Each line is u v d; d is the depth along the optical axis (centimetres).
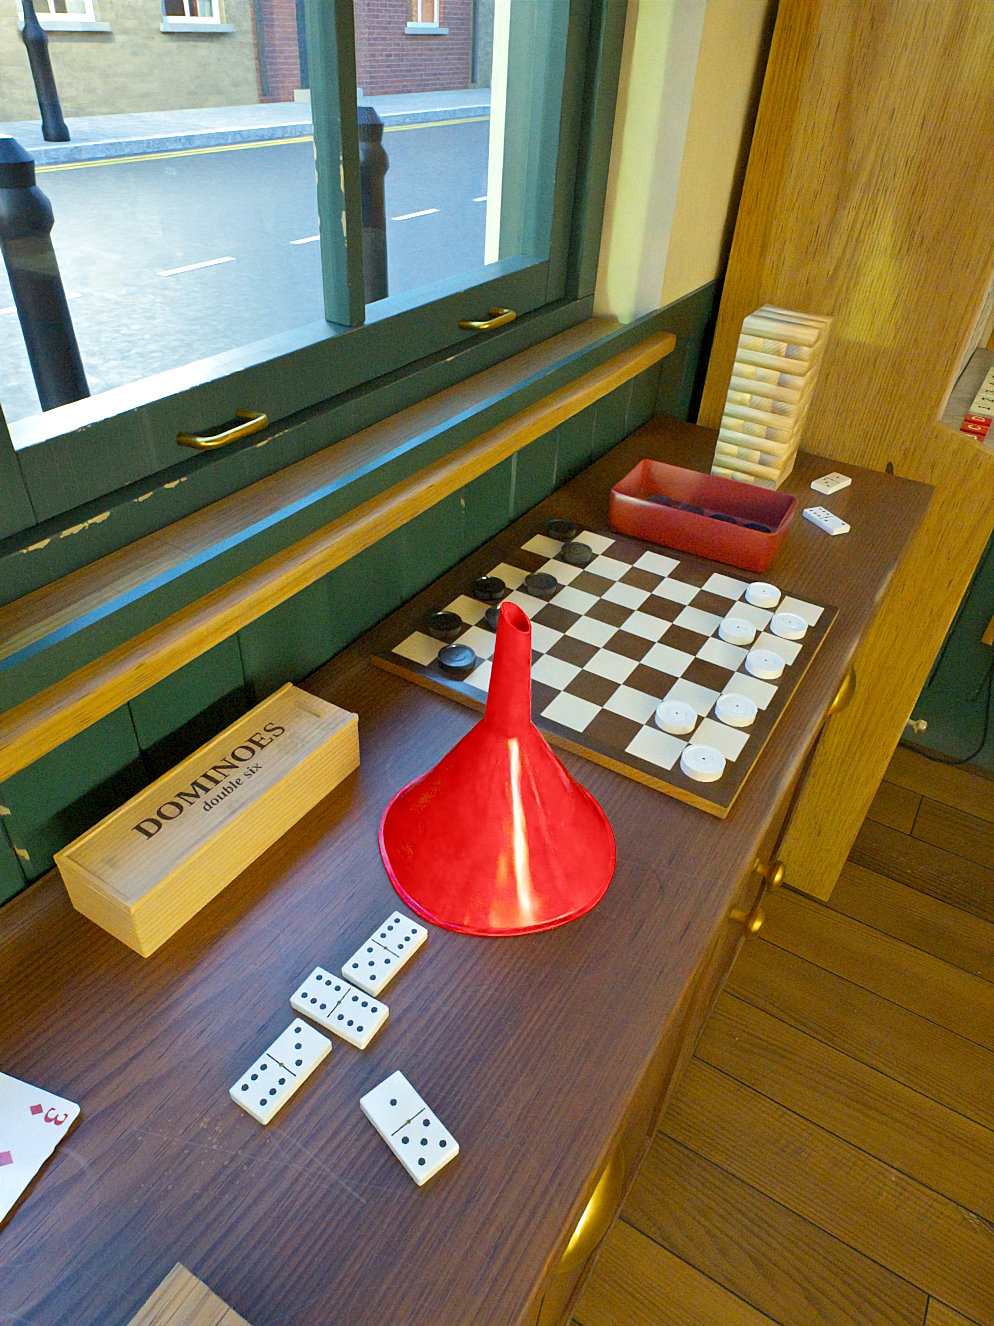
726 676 69.8
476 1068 44.4
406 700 67.4
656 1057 46.5
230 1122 41.8
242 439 68.5
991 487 111.9
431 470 72.1
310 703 59.8
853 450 118.6
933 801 189.0
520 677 47.4
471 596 77.4
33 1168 39.4
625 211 102.3
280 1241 37.9
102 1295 36.0
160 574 57.5
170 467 64.0
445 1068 44.4
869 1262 118.1
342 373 76.0
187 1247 37.6
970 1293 115.8
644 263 104.1
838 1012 147.7
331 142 67.8
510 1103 43.1
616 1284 114.7
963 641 187.0
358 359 77.2
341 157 68.0
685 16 89.5
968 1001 150.5
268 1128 41.6
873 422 115.5
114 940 49.4
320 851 55.2
